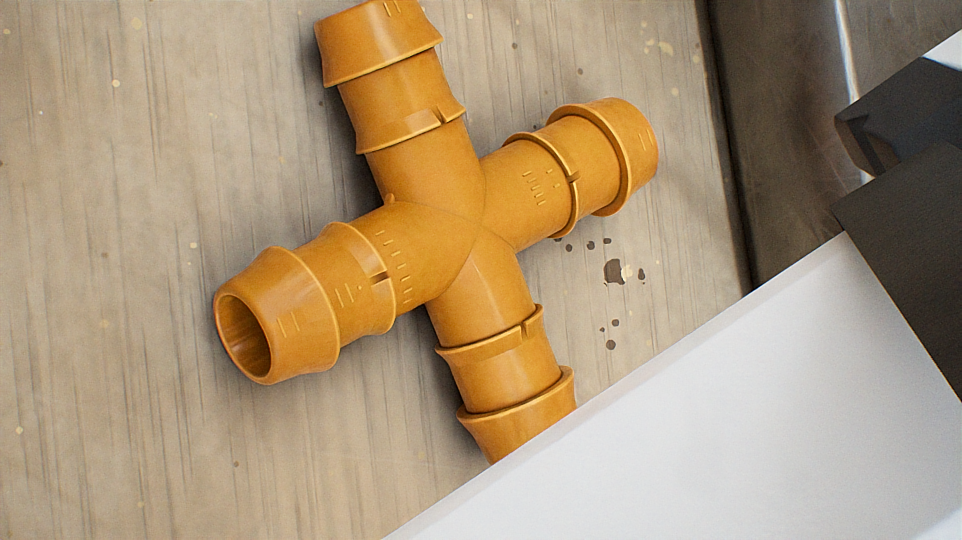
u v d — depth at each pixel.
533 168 0.237
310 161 0.233
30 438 0.208
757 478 0.090
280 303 0.212
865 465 0.085
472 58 0.250
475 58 0.251
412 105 0.226
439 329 0.234
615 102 0.249
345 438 0.233
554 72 0.259
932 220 0.093
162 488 0.217
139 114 0.220
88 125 0.216
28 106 0.211
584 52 0.262
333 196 0.235
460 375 0.235
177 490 0.218
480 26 0.252
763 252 0.270
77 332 0.212
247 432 0.224
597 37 0.264
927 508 0.079
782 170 0.265
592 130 0.244
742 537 0.086
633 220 0.265
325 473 0.230
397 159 0.227
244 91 0.229
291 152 0.232
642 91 0.268
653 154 0.249
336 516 0.231
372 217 0.226
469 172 0.230
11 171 0.209
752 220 0.271
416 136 0.226
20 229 0.209
